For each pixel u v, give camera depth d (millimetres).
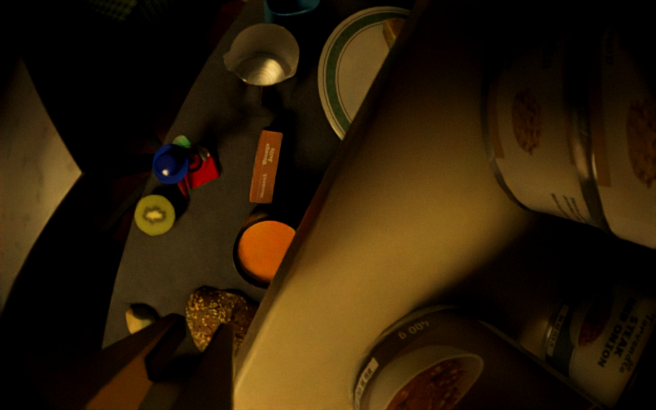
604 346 110
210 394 62
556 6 125
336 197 113
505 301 142
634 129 52
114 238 1177
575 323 137
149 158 742
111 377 55
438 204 123
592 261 156
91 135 1078
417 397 89
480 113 121
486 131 120
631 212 63
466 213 127
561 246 148
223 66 408
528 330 153
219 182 436
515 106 101
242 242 348
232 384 72
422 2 114
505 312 144
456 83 117
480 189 127
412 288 127
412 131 115
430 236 124
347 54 432
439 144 119
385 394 102
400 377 102
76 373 50
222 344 89
